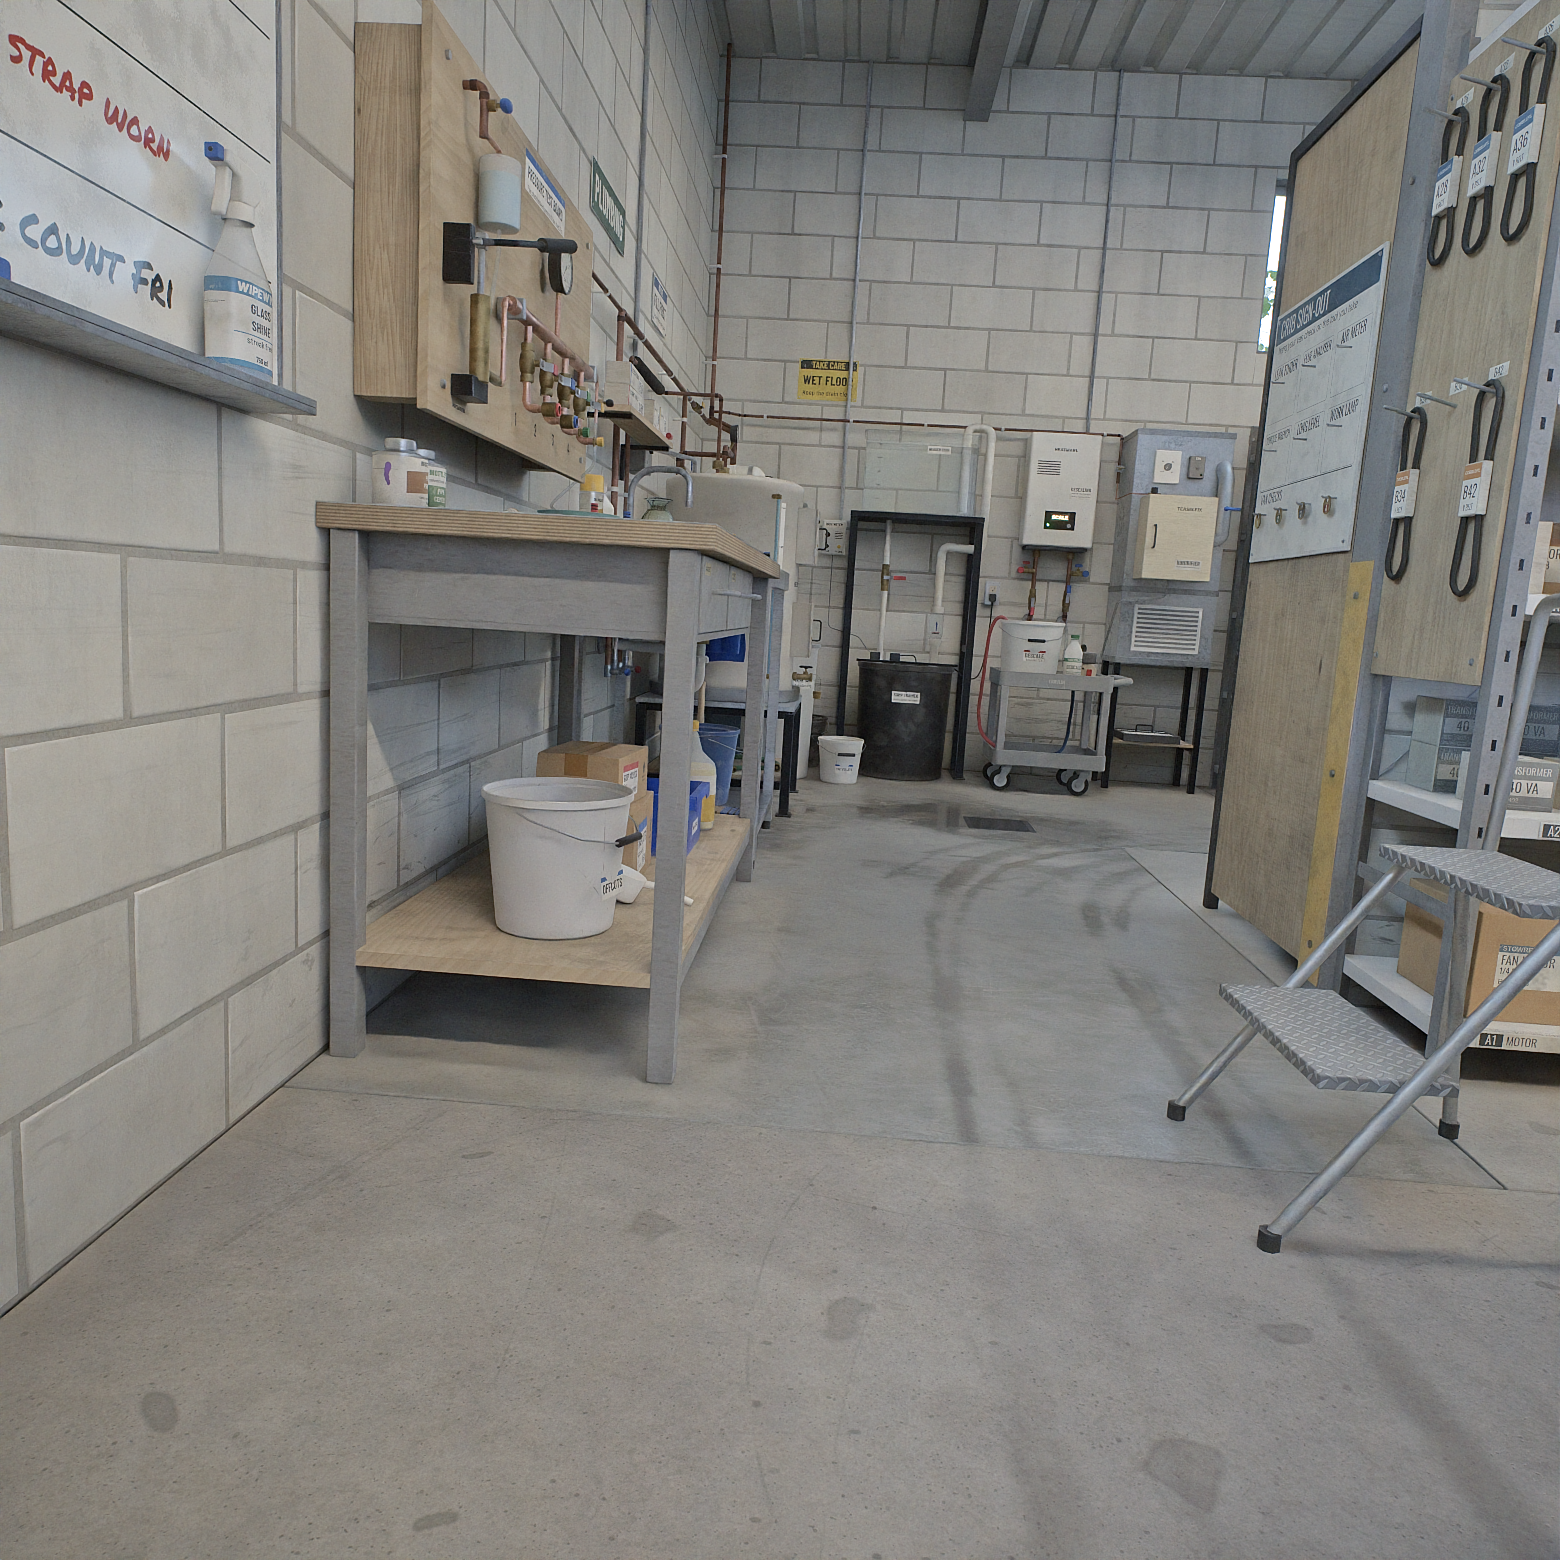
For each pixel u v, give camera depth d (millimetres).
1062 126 5413
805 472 5715
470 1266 1316
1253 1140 1770
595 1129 1673
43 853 1194
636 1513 975
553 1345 1186
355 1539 931
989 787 5354
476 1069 1857
